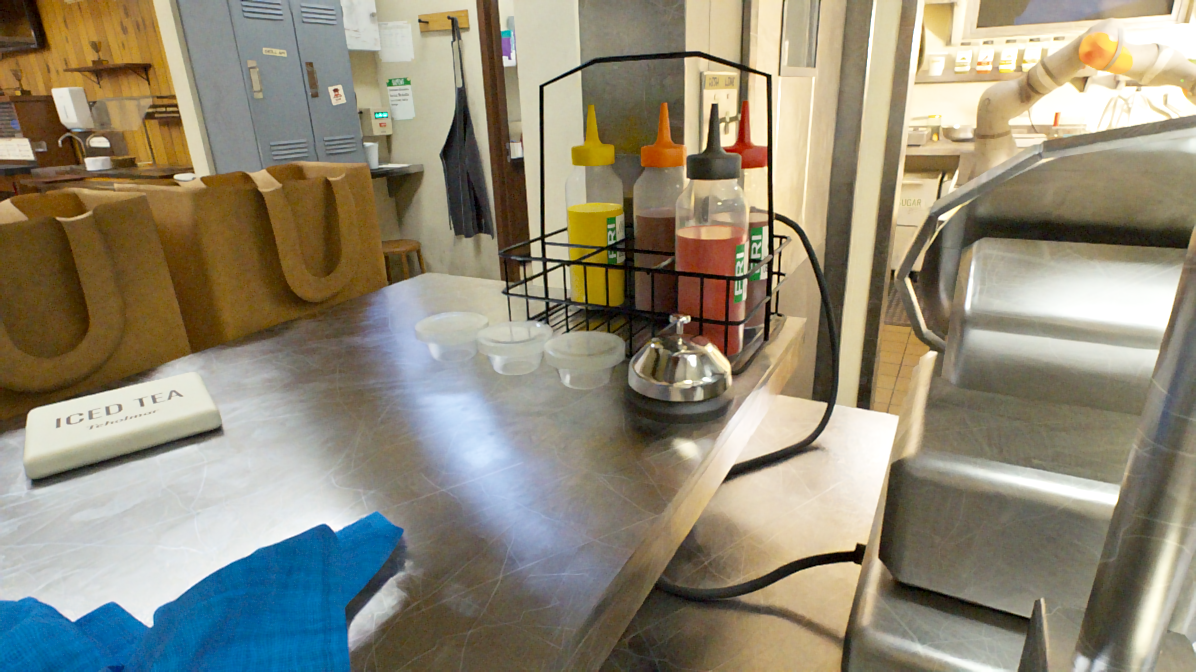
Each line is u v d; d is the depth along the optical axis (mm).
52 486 424
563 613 305
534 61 2178
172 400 500
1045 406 420
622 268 565
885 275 1857
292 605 289
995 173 391
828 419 729
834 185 1748
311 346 654
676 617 489
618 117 712
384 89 4028
